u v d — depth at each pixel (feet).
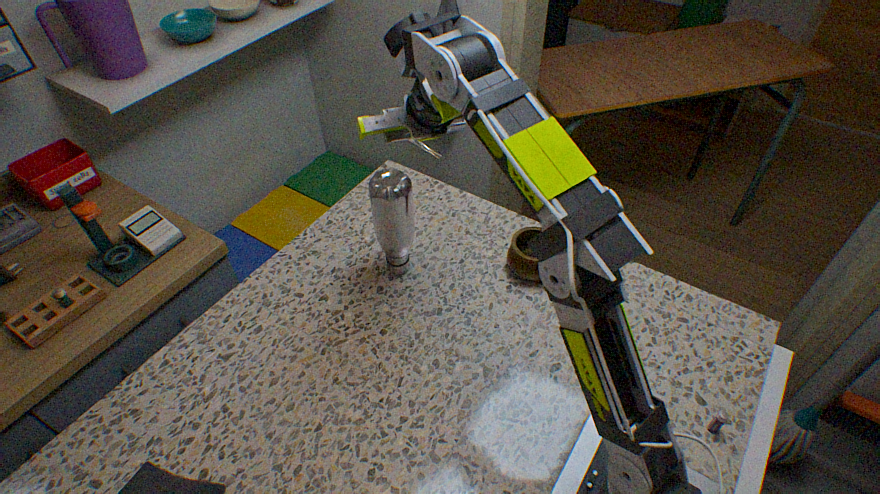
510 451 2.571
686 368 2.873
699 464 2.515
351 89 5.563
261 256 5.104
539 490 2.443
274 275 3.382
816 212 7.691
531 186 1.615
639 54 5.963
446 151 5.341
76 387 2.935
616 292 1.853
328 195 5.719
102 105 3.392
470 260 3.448
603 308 1.806
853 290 3.840
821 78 10.345
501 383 2.827
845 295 3.914
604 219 1.655
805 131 9.109
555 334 3.039
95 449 2.608
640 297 3.216
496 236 3.598
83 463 2.560
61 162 3.791
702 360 2.907
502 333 3.049
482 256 3.471
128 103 3.474
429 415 2.706
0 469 2.744
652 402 2.018
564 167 1.701
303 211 5.545
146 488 2.429
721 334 3.022
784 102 6.249
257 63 5.145
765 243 7.274
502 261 3.437
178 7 4.271
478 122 1.749
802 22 8.377
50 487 2.484
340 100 5.776
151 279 3.173
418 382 2.838
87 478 2.510
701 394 2.766
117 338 2.988
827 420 4.457
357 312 3.168
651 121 9.389
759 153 8.693
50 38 3.306
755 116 9.453
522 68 4.292
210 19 4.066
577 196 1.683
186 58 3.811
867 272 3.703
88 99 3.462
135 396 2.804
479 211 3.775
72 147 3.748
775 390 2.786
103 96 3.457
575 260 1.675
